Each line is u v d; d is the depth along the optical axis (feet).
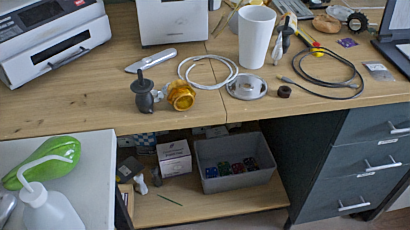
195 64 2.601
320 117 3.019
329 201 3.727
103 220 1.578
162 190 4.178
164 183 4.260
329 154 2.940
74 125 2.080
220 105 2.230
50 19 2.318
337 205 3.865
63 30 2.421
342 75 2.509
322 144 3.037
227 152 4.550
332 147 2.863
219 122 2.221
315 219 4.063
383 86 2.409
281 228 4.581
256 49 2.392
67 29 2.445
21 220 1.562
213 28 3.059
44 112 2.173
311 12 3.302
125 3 3.513
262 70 2.544
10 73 2.183
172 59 2.656
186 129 5.007
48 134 2.025
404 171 3.541
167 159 4.041
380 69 2.543
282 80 2.419
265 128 4.819
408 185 3.863
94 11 2.564
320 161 3.123
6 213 1.544
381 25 2.741
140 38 2.919
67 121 2.108
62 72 2.528
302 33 2.940
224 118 2.200
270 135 4.616
